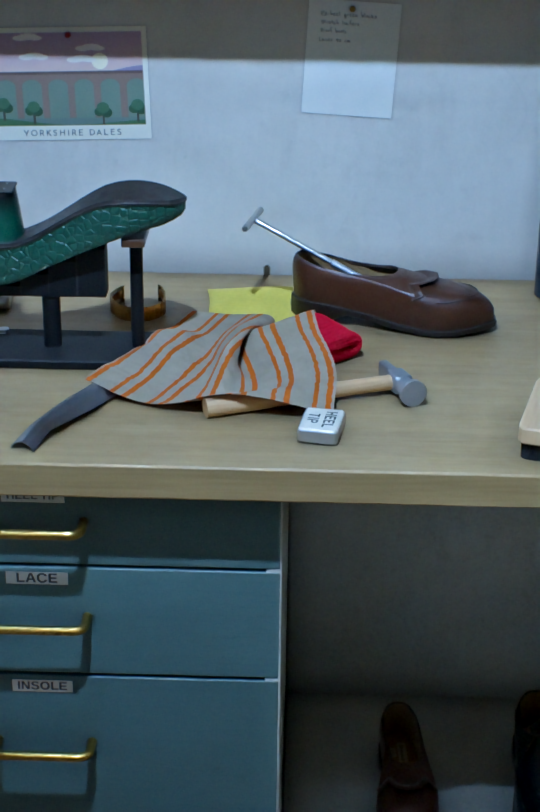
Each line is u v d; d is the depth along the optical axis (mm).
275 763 1968
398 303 2095
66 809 2005
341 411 1853
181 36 2175
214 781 1981
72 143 2239
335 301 2124
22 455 1785
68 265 1977
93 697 1937
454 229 2273
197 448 1805
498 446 1818
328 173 2246
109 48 2183
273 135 2226
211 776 1978
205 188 2260
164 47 2182
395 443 1822
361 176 2246
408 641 2531
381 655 2543
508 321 2155
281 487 1771
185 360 1991
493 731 2487
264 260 2300
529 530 2445
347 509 2440
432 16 2154
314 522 2450
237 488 1773
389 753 2323
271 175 2249
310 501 1777
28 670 1924
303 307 2141
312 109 2209
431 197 2255
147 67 2192
